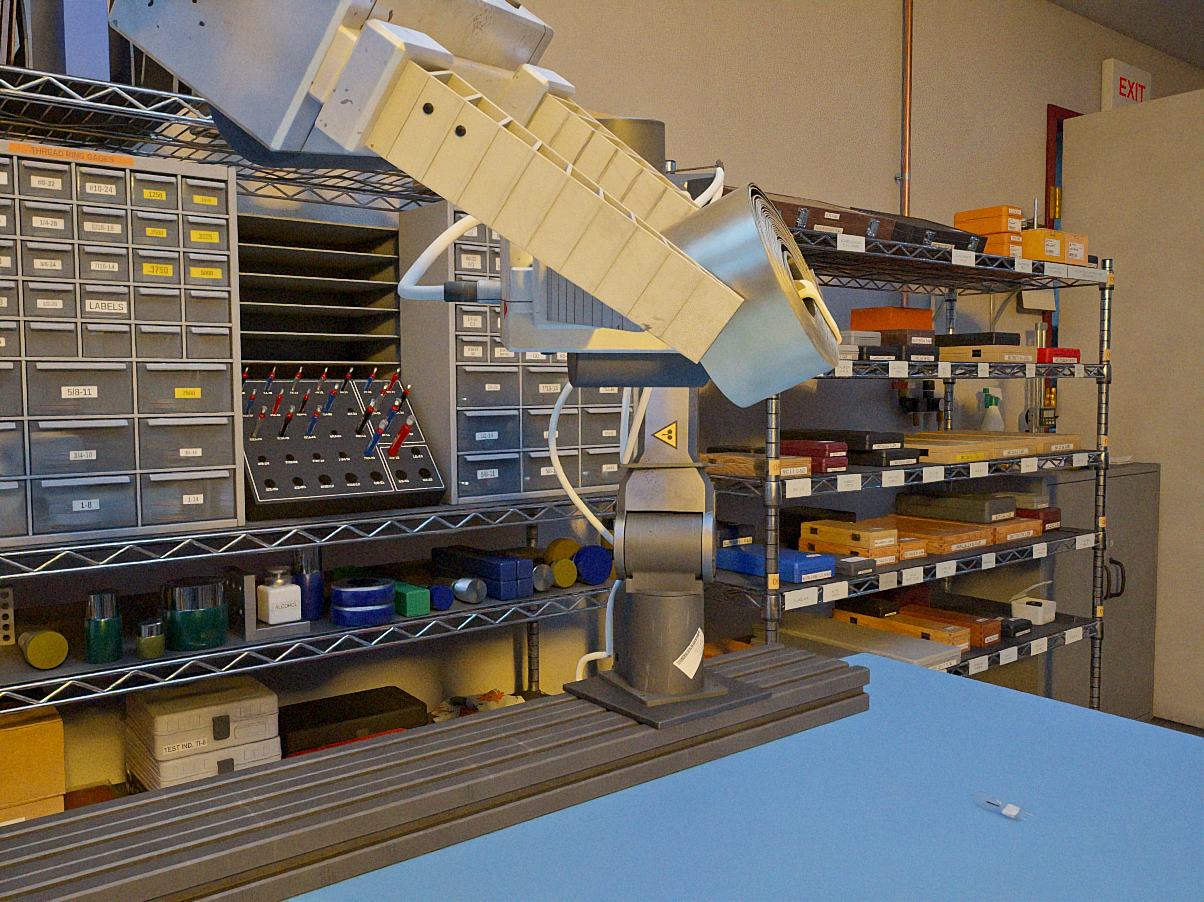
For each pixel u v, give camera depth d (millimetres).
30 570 1161
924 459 2133
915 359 2085
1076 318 3651
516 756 725
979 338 2275
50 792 1288
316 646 2030
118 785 1639
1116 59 3841
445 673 2216
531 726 782
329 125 240
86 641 1240
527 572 1613
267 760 1468
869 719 915
